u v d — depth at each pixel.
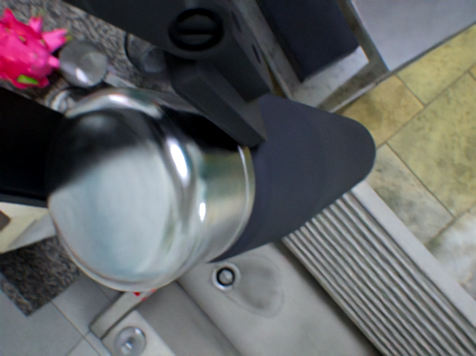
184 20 0.052
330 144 0.153
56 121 0.108
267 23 1.386
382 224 0.667
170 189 0.072
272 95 0.142
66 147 0.086
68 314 0.653
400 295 0.728
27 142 0.096
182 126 0.076
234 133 0.084
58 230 0.091
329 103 1.022
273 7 1.285
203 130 0.082
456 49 1.544
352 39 1.289
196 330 0.823
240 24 0.076
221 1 0.051
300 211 0.129
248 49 0.075
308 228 0.772
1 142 0.089
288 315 0.948
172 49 0.056
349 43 1.289
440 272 0.667
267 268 0.946
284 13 1.286
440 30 0.635
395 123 1.545
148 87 0.639
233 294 0.946
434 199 1.551
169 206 0.073
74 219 0.087
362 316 0.816
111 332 0.664
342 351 0.950
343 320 0.949
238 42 0.067
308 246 0.798
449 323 0.700
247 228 0.103
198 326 0.848
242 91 0.082
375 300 0.771
